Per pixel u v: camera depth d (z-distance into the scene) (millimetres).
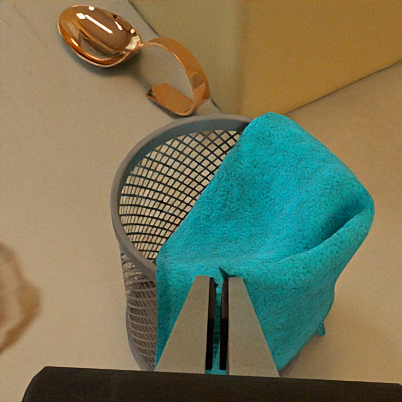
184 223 339
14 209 422
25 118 460
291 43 419
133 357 373
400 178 435
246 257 293
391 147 448
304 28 415
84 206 424
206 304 248
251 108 438
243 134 325
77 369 128
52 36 500
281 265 274
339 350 375
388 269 401
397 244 410
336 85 466
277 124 319
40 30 503
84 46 491
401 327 382
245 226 316
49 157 443
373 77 480
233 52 414
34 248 408
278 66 426
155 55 490
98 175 436
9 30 503
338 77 462
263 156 317
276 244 294
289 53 424
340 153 445
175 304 278
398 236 413
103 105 466
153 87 472
